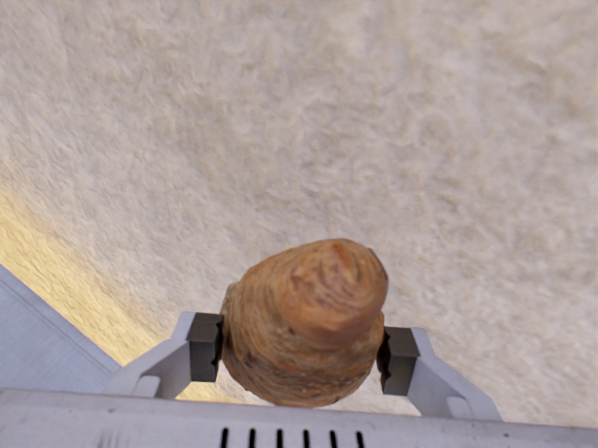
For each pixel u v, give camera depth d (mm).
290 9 183
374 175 209
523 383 238
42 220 367
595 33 144
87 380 307
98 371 314
